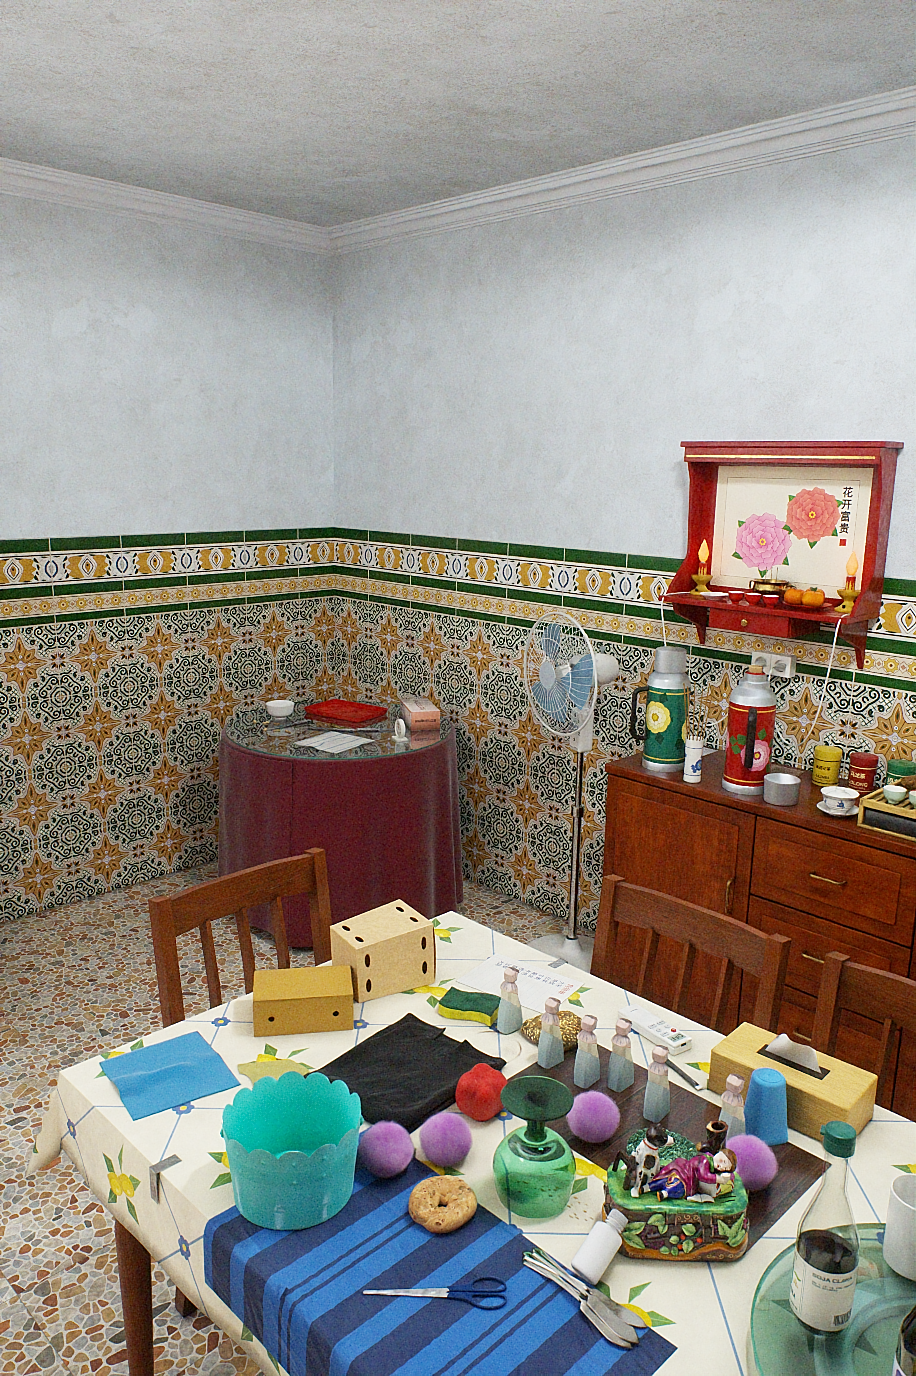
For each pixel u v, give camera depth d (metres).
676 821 3.030
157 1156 1.492
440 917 2.293
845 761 3.078
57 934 3.805
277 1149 1.499
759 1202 1.419
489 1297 1.249
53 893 4.020
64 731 3.937
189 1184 1.436
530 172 3.409
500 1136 1.550
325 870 2.203
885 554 2.889
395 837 3.655
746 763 2.852
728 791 2.939
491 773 4.182
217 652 4.361
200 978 3.502
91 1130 1.614
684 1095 1.657
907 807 2.609
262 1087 1.477
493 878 4.266
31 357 3.619
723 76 2.543
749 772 2.900
